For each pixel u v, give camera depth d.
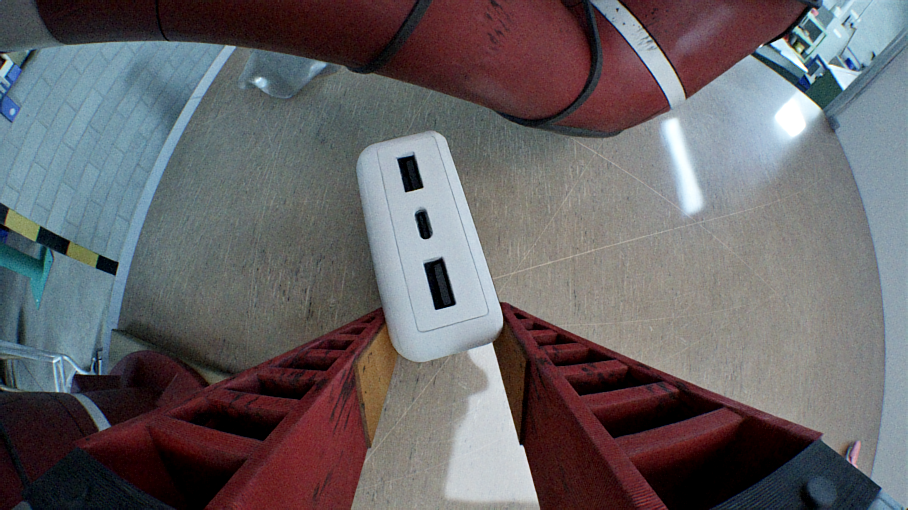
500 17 0.082
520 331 0.071
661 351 0.217
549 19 0.094
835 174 0.308
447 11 0.074
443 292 0.079
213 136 0.270
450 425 0.201
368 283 0.229
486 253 0.238
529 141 0.270
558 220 0.248
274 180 0.254
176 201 0.247
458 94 0.120
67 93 0.401
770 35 0.087
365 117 0.275
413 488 0.186
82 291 1.029
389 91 0.285
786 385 0.203
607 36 0.122
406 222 0.082
